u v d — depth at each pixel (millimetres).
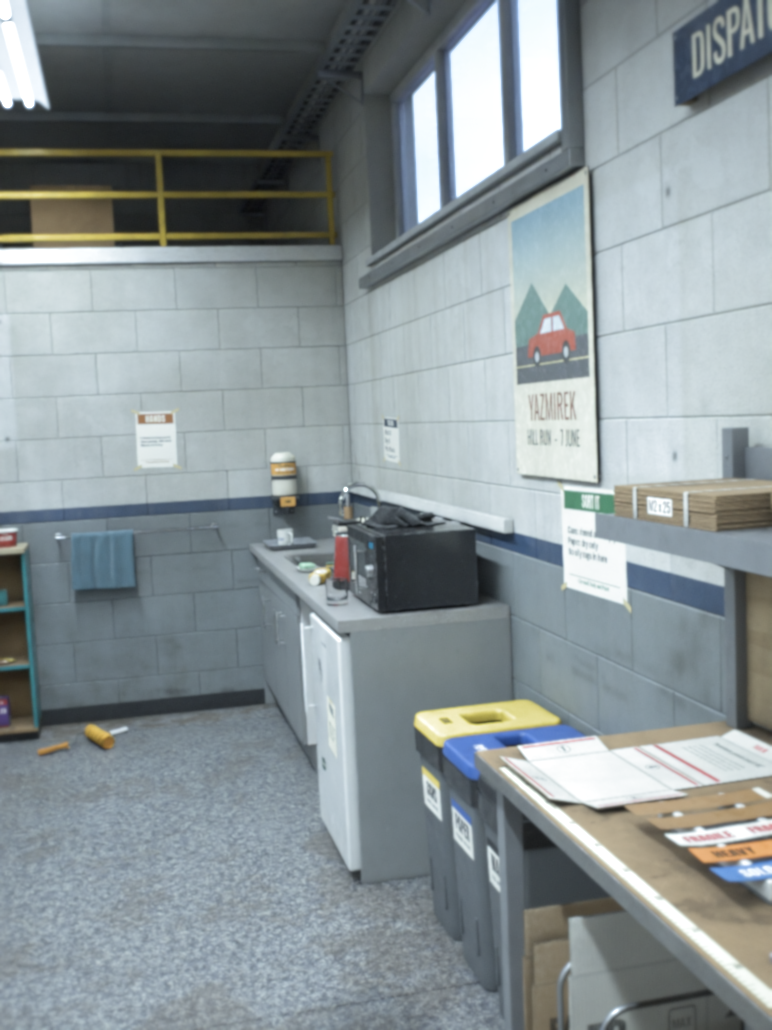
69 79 6601
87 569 5806
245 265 5966
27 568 5640
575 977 1925
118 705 5984
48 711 5900
